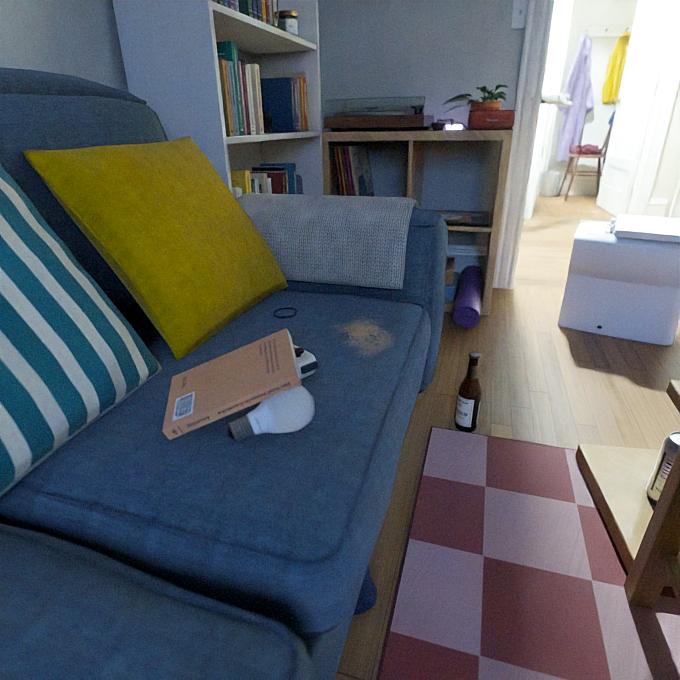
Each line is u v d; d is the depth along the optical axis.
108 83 1.188
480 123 1.716
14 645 0.332
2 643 0.333
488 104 1.847
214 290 0.783
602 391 1.432
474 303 1.829
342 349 0.779
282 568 0.411
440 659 0.718
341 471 0.501
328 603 0.426
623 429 1.254
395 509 1.013
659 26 3.375
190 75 1.156
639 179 3.617
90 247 0.787
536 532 0.939
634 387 1.449
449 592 0.823
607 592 0.813
